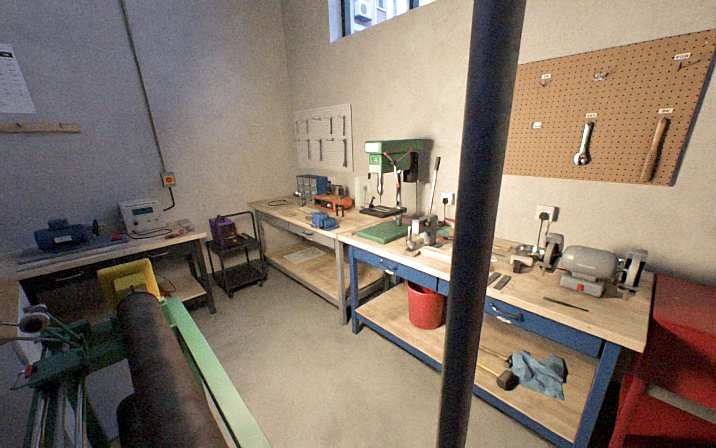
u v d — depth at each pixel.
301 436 1.505
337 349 2.116
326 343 2.181
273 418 1.606
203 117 2.675
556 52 1.429
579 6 1.328
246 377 1.888
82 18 2.021
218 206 2.945
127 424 1.223
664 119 1.192
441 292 1.528
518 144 1.632
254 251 3.336
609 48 1.272
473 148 0.150
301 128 3.170
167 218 2.652
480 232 0.162
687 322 0.988
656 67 1.186
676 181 1.242
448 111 1.913
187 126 2.602
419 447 1.437
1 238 1.985
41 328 0.837
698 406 1.369
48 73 1.969
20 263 1.793
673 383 1.042
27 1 1.843
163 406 0.596
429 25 1.863
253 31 2.811
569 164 1.482
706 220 1.207
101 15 2.081
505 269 1.433
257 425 0.767
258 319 2.494
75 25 2.006
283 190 3.424
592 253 1.169
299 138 3.248
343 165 2.758
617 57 1.261
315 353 2.083
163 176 2.502
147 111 2.382
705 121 1.144
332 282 2.597
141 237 2.252
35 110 1.962
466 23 1.698
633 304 1.118
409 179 1.995
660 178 1.257
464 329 0.185
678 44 1.130
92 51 2.090
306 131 3.115
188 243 2.313
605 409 1.606
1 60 1.821
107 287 1.173
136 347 0.782
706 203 1.195
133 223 2.337
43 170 2.051
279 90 3.122
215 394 0.864
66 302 2.293
